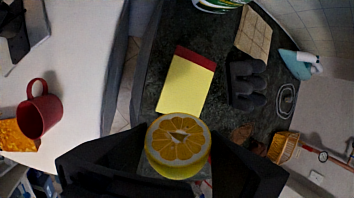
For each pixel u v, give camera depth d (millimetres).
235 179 64
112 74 414
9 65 167
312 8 165
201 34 265
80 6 217
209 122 323
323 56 341
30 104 192
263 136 426
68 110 268
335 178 309
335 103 423
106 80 311
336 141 382
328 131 456
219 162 91
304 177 546
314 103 588
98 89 283
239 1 184
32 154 245
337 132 387
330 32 184
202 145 107
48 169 271
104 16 245
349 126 301
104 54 269
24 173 546
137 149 100
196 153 101
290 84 422
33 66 210
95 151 56
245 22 287
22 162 232
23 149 192
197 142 109
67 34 226
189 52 259
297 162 640
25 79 207
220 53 290
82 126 287
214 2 203
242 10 279
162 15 242
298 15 232
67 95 260
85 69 262
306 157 581
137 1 464
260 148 360
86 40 247
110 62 329
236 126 359
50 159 270
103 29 253
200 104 294
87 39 247
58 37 219
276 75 380
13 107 203
